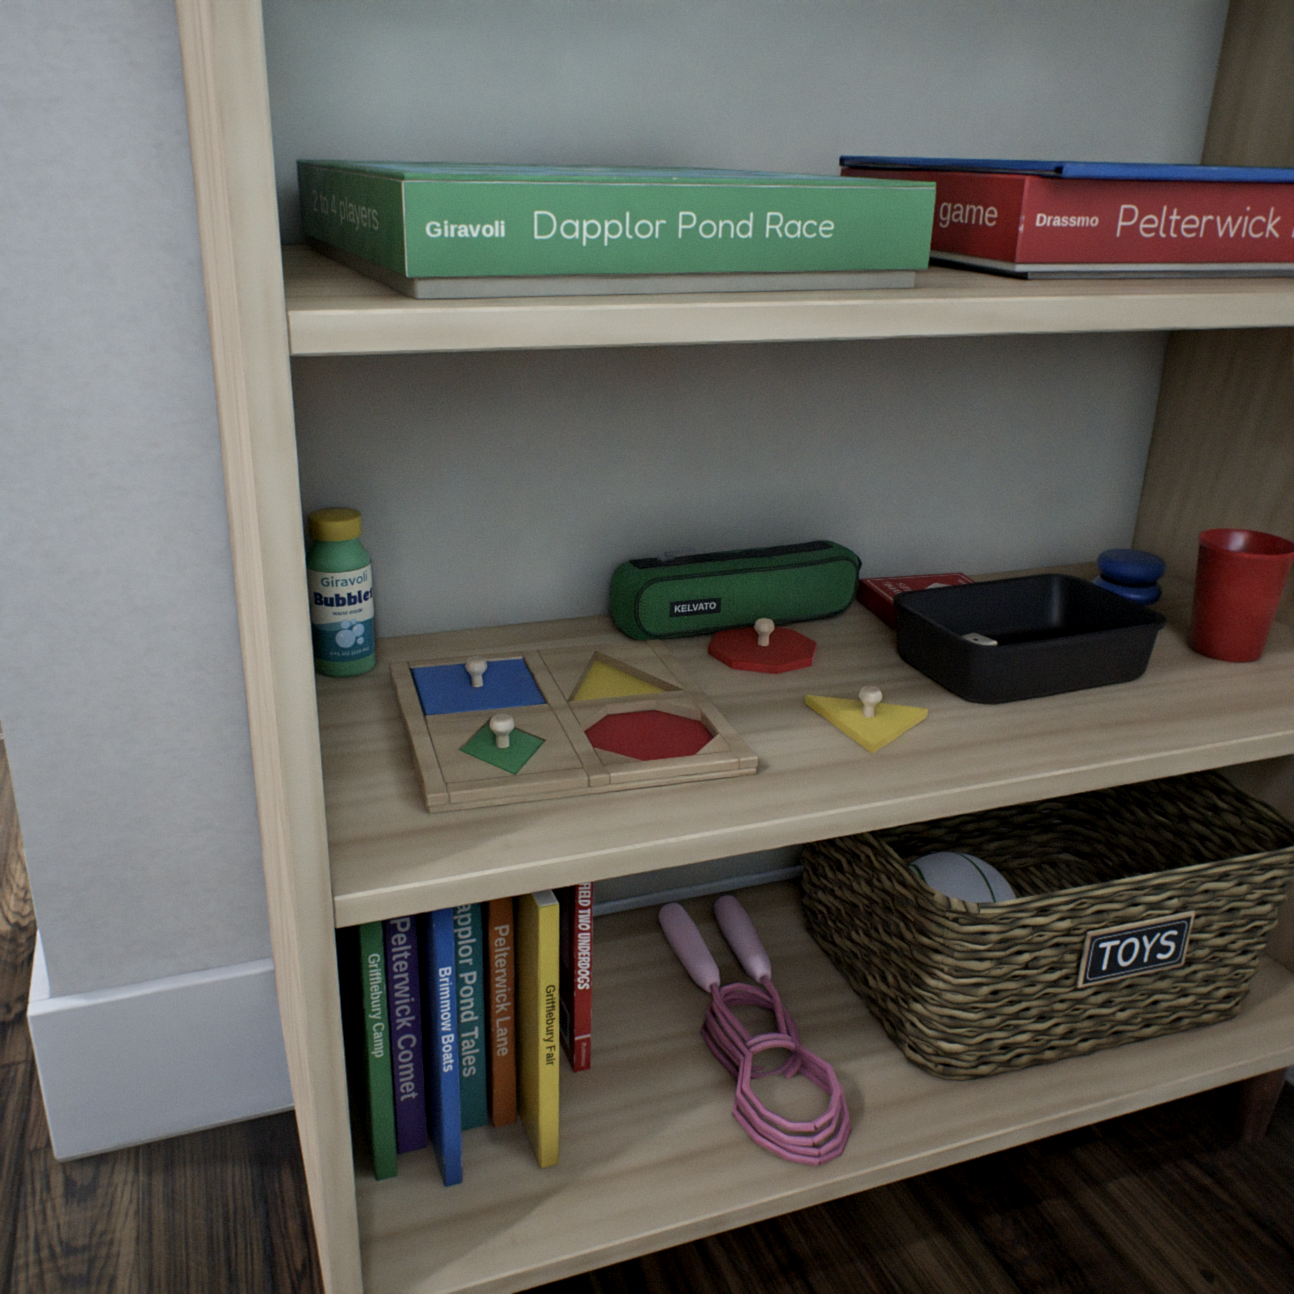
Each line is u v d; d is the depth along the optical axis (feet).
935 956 2.769
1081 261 2.295
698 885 3.605
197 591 2.840
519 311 1.737
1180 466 3.526
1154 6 3.122
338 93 2.541
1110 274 2.363
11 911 4.182
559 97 2.696
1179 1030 3.101
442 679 2.677
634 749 2.438
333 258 2.296
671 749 2.442
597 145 2.761
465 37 2.588
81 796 2.915
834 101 2.917
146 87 2.453
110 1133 3.204
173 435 2.702
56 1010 3.030
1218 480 3.403
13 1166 3.157
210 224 2.043
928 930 2.761
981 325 2.010
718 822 2.218
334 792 2.283
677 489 3.133
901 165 2.572
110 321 2.579
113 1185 3.109
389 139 2.606
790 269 1.989
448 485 2.919
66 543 2.703
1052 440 3.491
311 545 2.855
